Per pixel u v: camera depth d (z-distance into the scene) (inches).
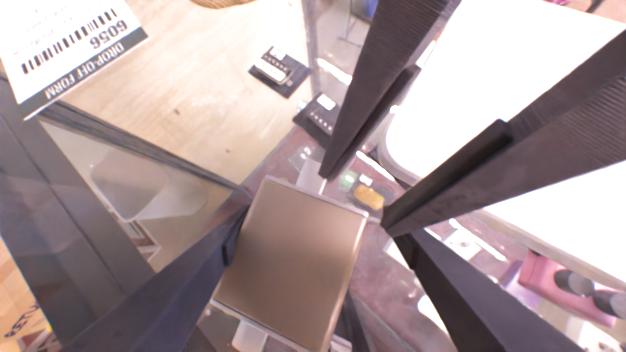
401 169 3.61
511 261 30.04
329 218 3.12
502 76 3.80
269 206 3.26
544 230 3.08
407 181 3.93
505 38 4.01
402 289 30.44
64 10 6.76
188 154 23.20
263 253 3.08
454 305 2.00
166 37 14.55
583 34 3.87
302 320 2.80
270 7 19.46
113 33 6.24
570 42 3.85
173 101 17.92
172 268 2.35
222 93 21.48
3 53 6.49
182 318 2.04
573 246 2.99
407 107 3.82
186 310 2.11
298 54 27.09
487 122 3.60
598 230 3.02
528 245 3.46
